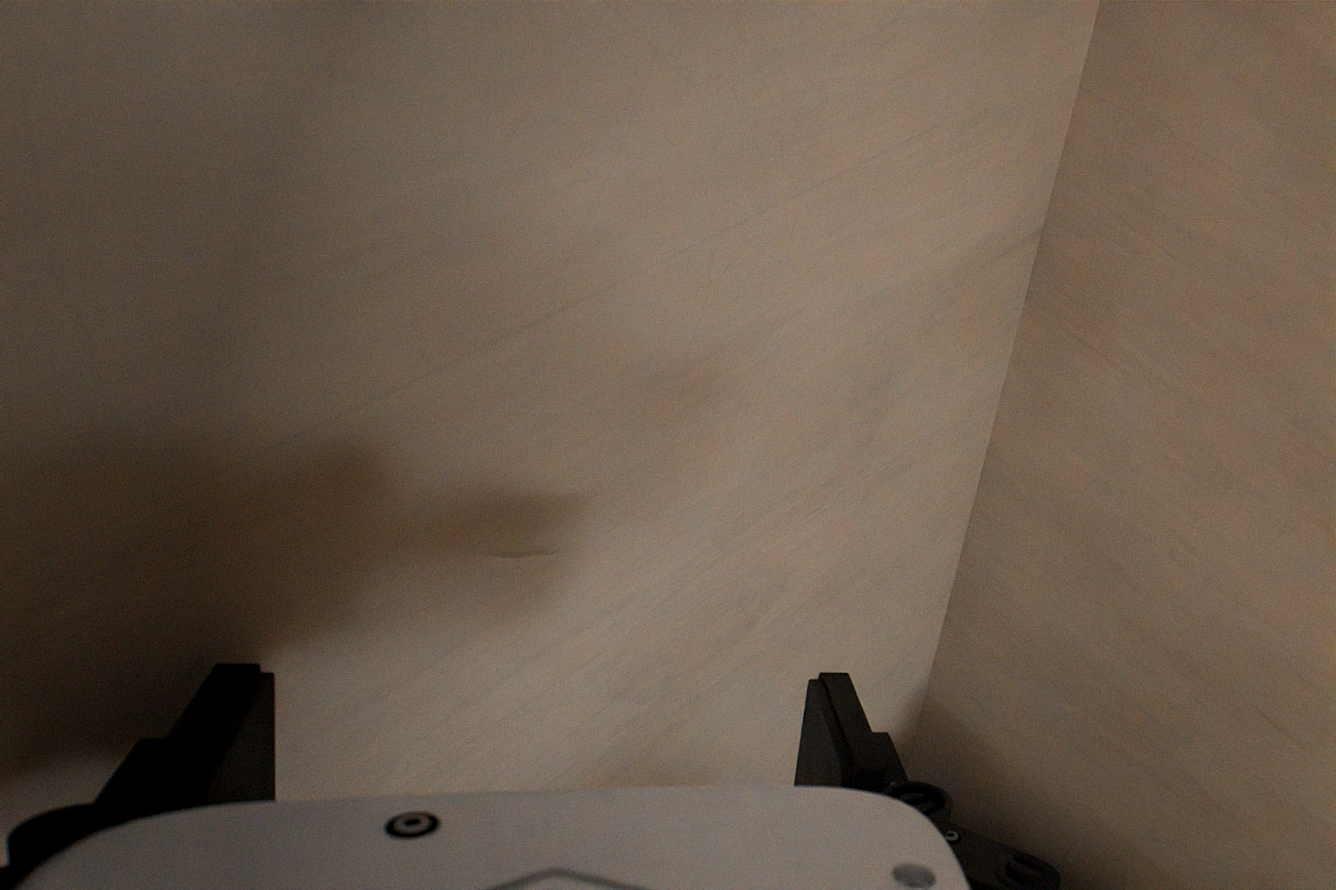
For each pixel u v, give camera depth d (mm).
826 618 384
